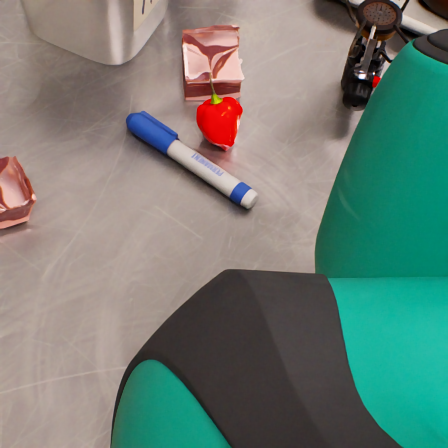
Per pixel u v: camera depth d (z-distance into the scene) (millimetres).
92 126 806
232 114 770
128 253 739
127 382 223
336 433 163
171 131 793
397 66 278
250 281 206
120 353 692
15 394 670
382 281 224
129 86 833
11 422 659
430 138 262
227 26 836
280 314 194
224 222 761
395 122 272
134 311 712
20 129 799
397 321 203
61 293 716
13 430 656
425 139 263
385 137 276
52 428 658
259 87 842
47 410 665
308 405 170
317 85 848
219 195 775
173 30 873
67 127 803
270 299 199
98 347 694
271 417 173
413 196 270
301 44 874
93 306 712
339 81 852
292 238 757
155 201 768
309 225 765
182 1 894
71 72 837
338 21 893
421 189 267
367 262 287
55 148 790
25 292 715
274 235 757
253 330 190
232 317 197
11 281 719
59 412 665
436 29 861
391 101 276
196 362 194
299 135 815
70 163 783
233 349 190
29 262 729
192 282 729
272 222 764
